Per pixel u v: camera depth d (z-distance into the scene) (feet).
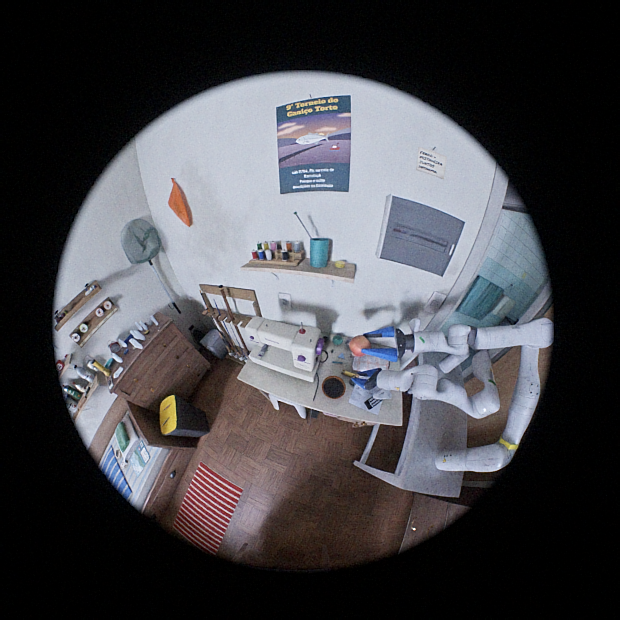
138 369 1.909
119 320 1.911
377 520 1.111
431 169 0.582
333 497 1.863
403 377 1.102
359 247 1.614
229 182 1.341
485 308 3.321
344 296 2.237
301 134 0.742
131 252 1.725
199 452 2.503
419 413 1.496
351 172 0.986
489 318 3.566
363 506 1.535
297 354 1.793
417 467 0.903
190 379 3.626
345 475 2.307
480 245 0.775
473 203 0.550
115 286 1.655
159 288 3.073
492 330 0.589
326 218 1.488
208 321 4.948
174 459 1.717
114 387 1.204
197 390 4.067
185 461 2.031
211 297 3.637
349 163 0.902
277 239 1.900
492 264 2.333
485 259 2.451
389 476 1.117
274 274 2.290
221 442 2.894
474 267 1.000
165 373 2.706
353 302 2.254
